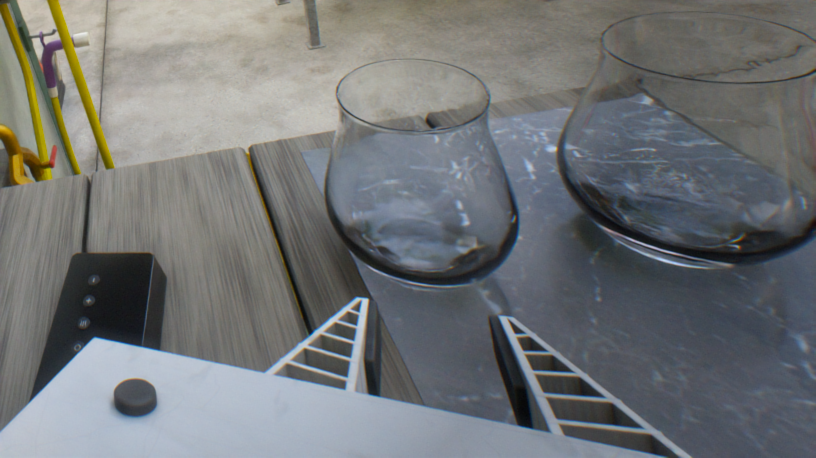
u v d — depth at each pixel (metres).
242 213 0.358
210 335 0.288
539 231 0.287
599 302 0.248
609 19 1.737
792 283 0.233
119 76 2.345
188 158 0.424
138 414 0.071
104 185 0.424
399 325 0.264
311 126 1.689
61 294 0.314
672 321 0.233
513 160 0.332
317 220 0.335
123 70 2.384
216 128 1.819
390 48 1.945
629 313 0.241
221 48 2.306
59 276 0.355
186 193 0.390
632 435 0.086
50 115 1.408
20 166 0.769
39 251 0.380
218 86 2.047
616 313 0.242
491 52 1.760
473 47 1.811
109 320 0.289
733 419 0.200
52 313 0.330
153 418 0.070
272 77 1.996
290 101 1.835
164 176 0.413
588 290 0.254
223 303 0.303
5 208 0.434
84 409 0.074
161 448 0.065
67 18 3.167
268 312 0.291
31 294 0.348
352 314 0.140
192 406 0.072
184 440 0.066
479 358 0.242
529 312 0.253
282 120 1.756
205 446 0.065
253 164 0.404
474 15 1.979
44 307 0.336
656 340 0.229
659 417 0.207
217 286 0.314
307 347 0.121
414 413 0.067
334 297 0.287
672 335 0.229
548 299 0.255
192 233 0.355
